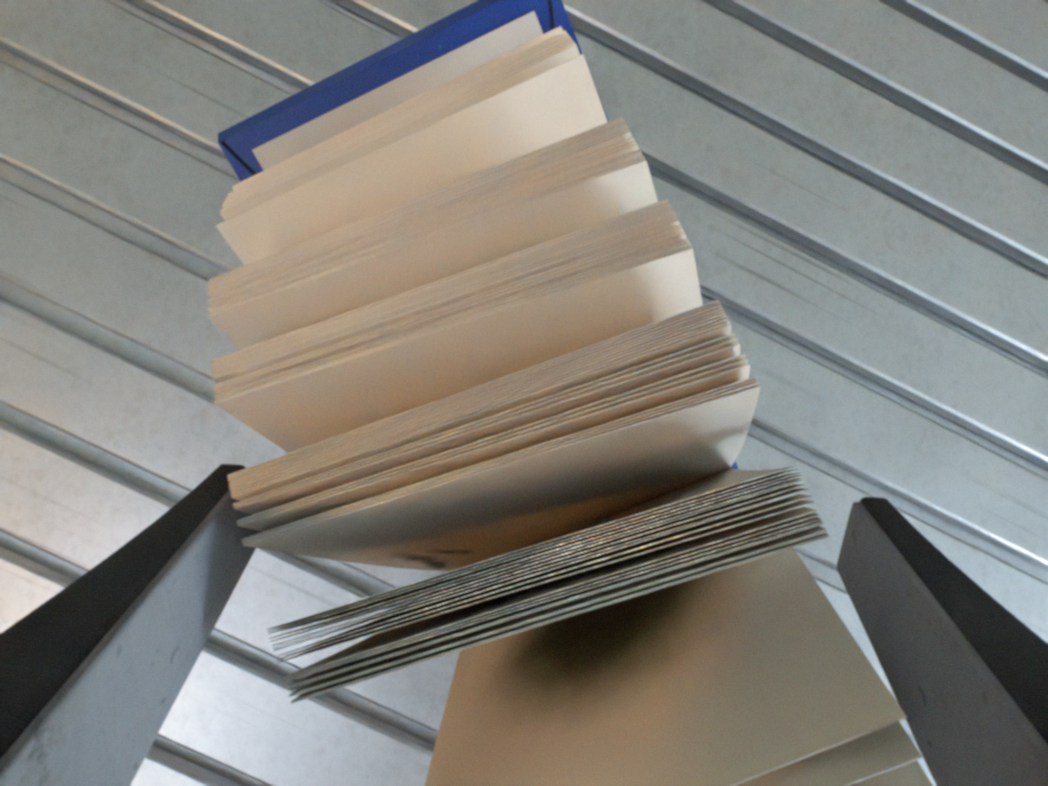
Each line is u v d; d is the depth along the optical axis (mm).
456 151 118
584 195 98
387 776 338
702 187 393
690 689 101
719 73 394
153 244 363
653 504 138
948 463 386
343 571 357
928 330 392
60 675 67
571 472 101
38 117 351
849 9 407
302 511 94
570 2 388
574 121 117
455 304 95
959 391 390
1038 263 409
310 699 338
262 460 347
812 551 372
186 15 364
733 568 121
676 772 89
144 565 82
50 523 333
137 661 76
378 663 91
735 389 83
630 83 387
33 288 343
